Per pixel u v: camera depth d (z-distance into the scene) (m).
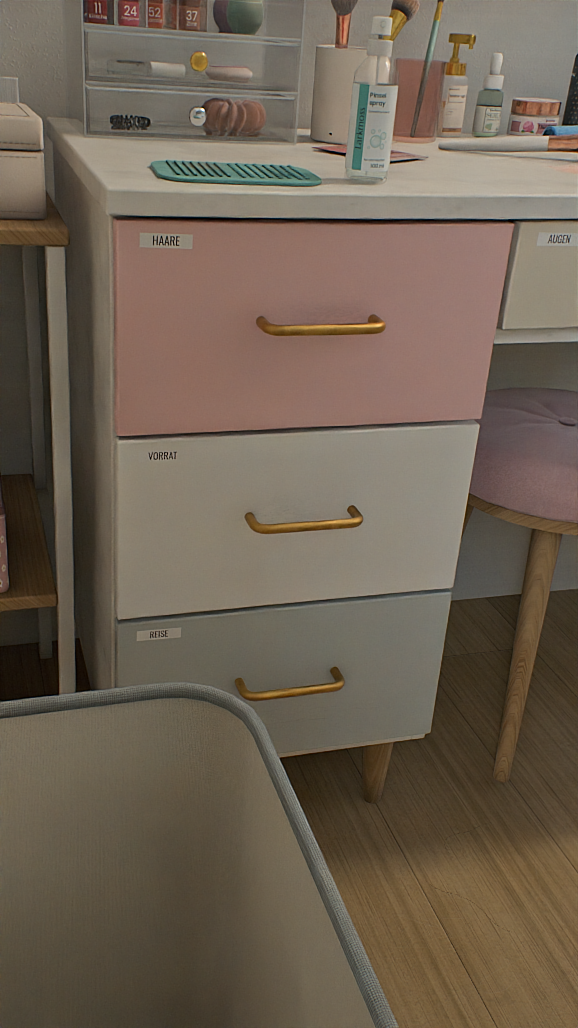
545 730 1.488
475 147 1.222
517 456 1.216
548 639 1.709
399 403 1.024
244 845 0.652
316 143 1.224
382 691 1.182
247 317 0.940
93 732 0.637
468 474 1.085
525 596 1.287
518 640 1.303
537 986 1.099
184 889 0.710
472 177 1.041
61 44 1.259
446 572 1.134
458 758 1.417
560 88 1.458
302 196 0.899
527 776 1.394
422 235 0.955
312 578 1.086
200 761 0.662
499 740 1.349
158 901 0.713
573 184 1.031
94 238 0.982
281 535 1.052
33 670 1.536
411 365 1.010
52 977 0.714
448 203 0.940
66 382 1.053
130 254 0.886
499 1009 1.070
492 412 1.326
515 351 1.620
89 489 1.173
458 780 1.376
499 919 1.173
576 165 1.167
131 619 1.054
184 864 0.700
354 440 1.028
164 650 1.073
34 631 1.593
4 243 0.976
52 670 1.539
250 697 1.090
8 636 1.584
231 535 1.035
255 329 0.948
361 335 0.981
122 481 0.976
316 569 1.083
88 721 0.632
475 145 1.220
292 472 1.024
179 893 0.712
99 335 0.999
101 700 0.627
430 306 0.988
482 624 1.737
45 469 1.432
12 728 0.619
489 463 1.227
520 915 1.180
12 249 1.341
